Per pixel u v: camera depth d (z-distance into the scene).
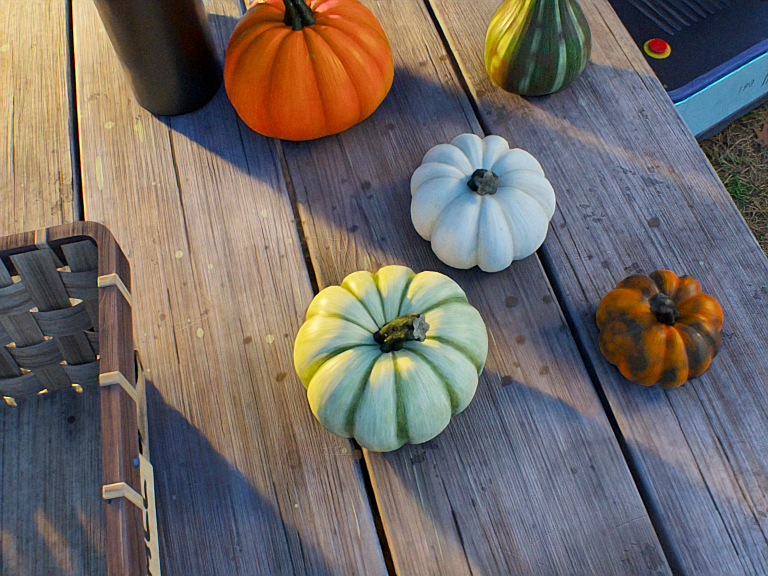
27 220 0.504
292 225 0.495
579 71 0.519
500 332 0.452
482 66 0.559
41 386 0.433
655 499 0.400
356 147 0.525
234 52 0.480
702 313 0.410
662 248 0.477
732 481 0.403
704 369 0.410
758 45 1.340
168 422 0.431
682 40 1.348
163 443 0.424
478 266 0.475
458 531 0.396
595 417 0.424
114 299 0.333
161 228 0.497
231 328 0.459
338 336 0.379
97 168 0.524
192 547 0.395
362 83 0.479
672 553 0.387
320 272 0.476
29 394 0.433
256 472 0.415
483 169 0.438
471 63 0.561
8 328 0.389
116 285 0.337
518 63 0.503
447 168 0.456
